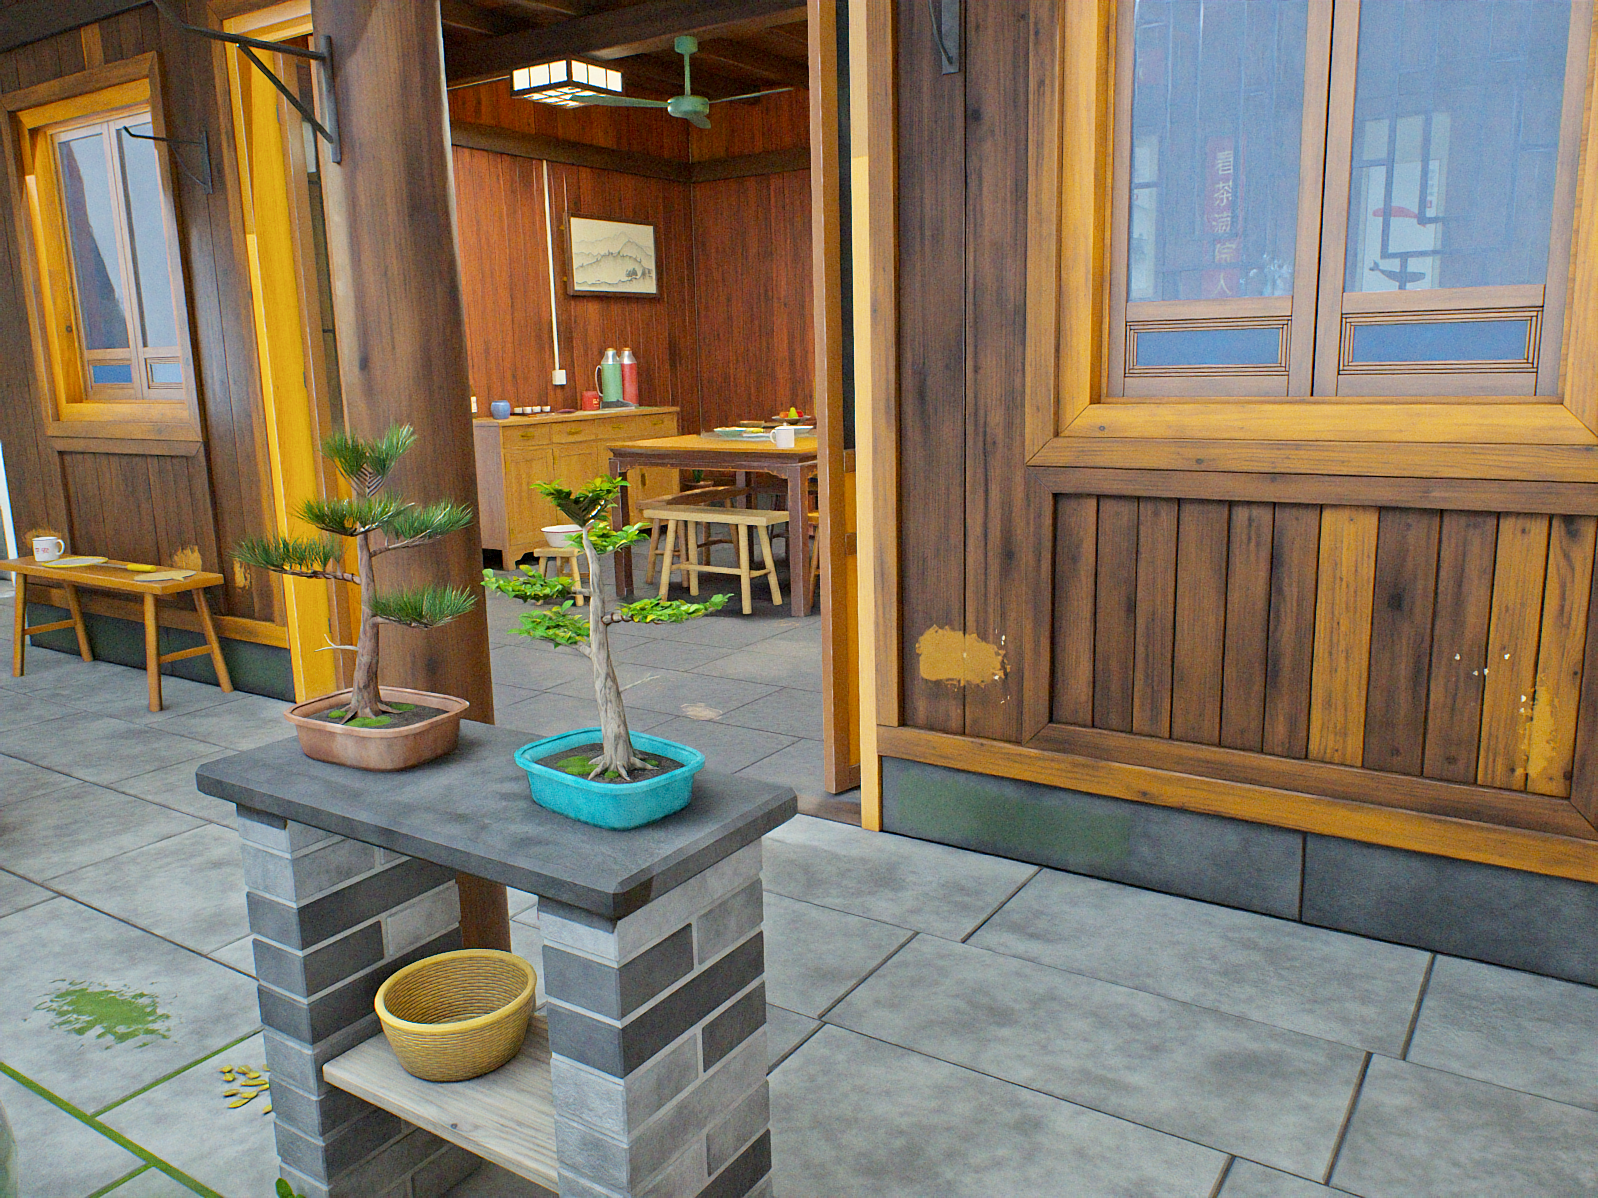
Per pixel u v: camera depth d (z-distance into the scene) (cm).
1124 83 254.1
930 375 280.2
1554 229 217.8
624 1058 125.4
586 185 799.7
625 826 130.2
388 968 166.8
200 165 418.0
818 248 306.9
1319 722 246.3
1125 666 266.6
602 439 762.8
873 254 280.3
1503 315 224.8
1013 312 266.7
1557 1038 211.0
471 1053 152.1
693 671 471.4
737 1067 143.2
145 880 292.1
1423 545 230.1
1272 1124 189.9
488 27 641.0
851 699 334.7
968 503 280.7
